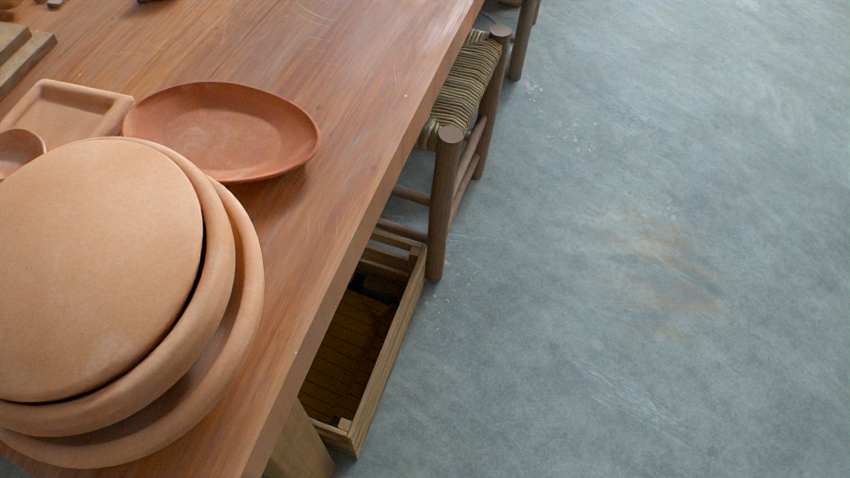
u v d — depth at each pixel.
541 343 1.151
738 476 0.999
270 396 0.305
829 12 2.118
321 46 0.479
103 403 0.209
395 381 1.090
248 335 0.272
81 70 0.456
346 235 0.368
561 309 1.197
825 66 1.842
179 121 0.412
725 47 1.820
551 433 1.045
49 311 0.221
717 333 1.180
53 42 0.474
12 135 0.376
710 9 1.967
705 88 1.668
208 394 0.252
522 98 1.569
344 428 0.860
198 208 0.260
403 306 0.984
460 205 1.340
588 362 1.131
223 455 0.284
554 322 1.179
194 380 0.279
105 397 0.210
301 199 0.382
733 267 1.283
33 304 0.222
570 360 1.132
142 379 0.216
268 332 0.326
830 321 1.208
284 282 0.346
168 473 0.276
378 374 0.932
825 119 1.650
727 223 1.359
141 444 0.236
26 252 0.237
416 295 1.141
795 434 1.048
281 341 0.324
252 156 0.394
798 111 1.656
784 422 1.063
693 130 1.547
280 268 0.351
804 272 1.287
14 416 0.200
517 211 1.339
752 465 1.011
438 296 1.201
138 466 0.276
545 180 1.399
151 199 0.258
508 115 1.525
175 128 0.408
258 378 0.310
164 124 0.409
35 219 0.248
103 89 0.441
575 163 1.439
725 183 1.438
